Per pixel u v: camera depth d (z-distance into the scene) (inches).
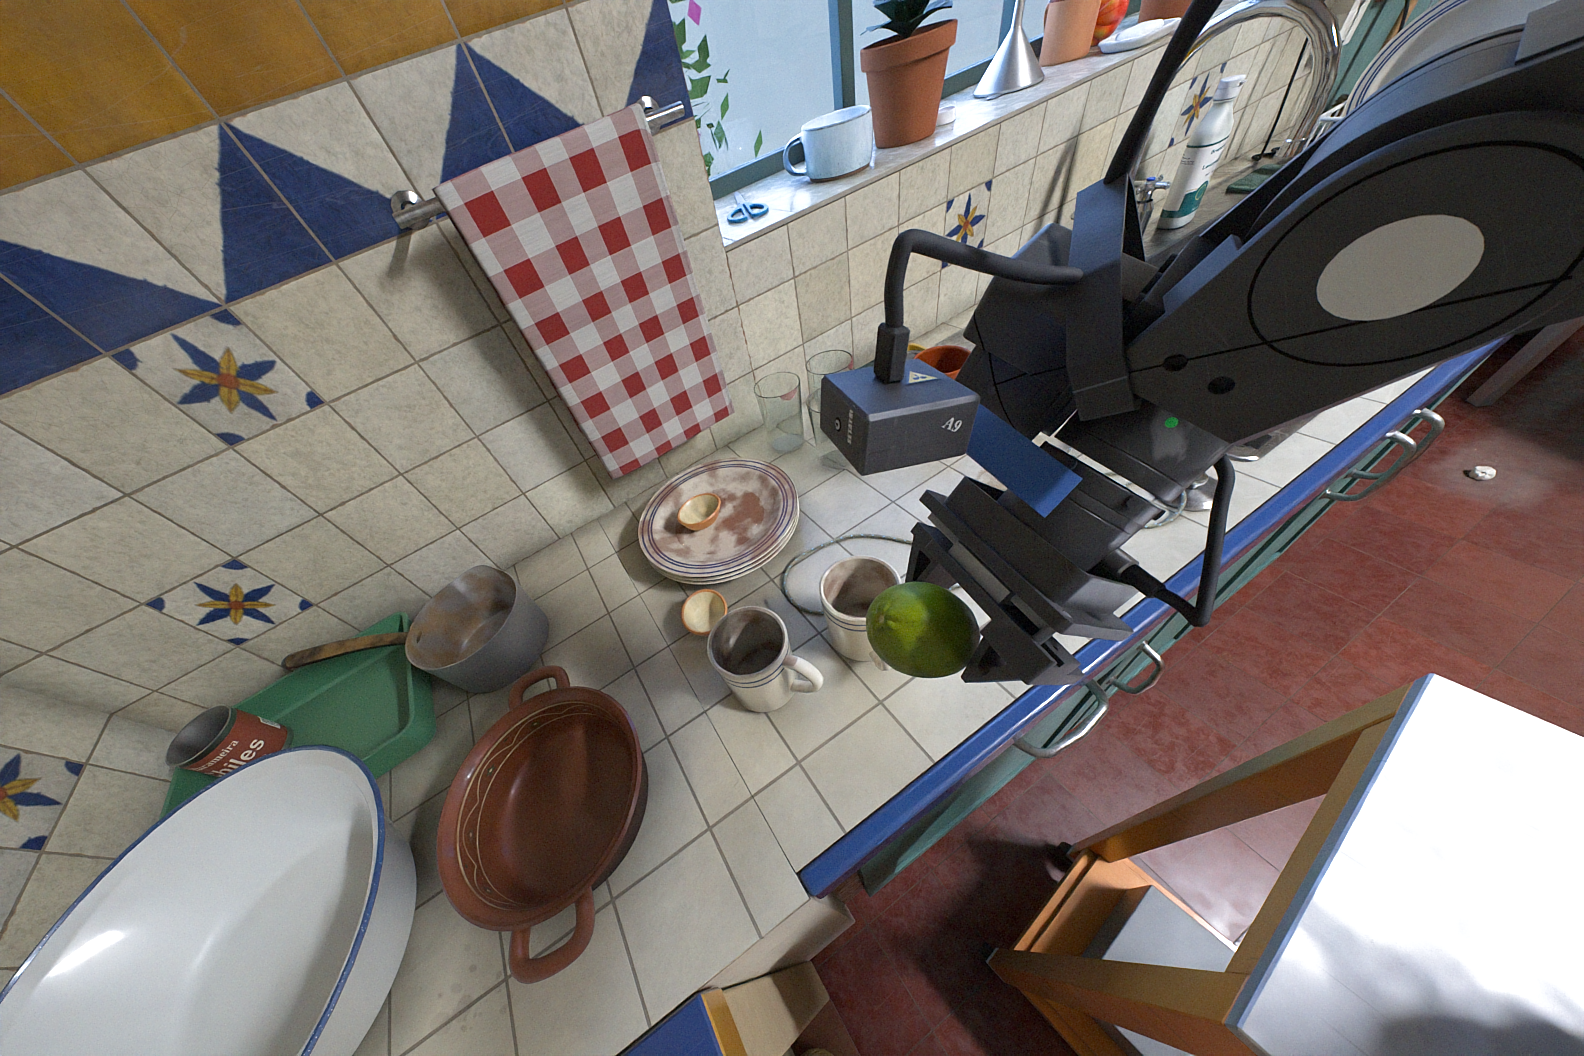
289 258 17.07
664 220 19.91
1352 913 11.14
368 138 16.35
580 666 23.11
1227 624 50.03
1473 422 58.39
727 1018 14.86
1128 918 28.87
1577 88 3.51
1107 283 6.36
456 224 16.80
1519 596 45.40
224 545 21.18
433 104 16.63
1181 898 37.61
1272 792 19.00
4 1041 14.26
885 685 18.86
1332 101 45.29
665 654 22.37
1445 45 30.15
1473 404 59.82
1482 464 54.67
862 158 27.24
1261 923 12.40
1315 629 47.73
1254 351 5.35
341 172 16.49
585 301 20.21
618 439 24.74
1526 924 10.43
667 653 22.38
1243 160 41.97
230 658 24.17
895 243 5.46
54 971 15.42
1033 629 8.43
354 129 16.07
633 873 16.64
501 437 24.52
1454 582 47.48
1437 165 3.86
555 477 27.38
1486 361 63.73
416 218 16.34
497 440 24.51
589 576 27.14
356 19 14.79
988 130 28.34
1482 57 4.35
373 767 20.97
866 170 27.63
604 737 19.76
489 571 24.94
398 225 17.99
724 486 28.01
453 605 24.97
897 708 18.17
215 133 14.72
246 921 18.71
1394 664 44.26
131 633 21.37
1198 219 36.88
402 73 15.88
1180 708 46.07
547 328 20.08
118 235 14.93
